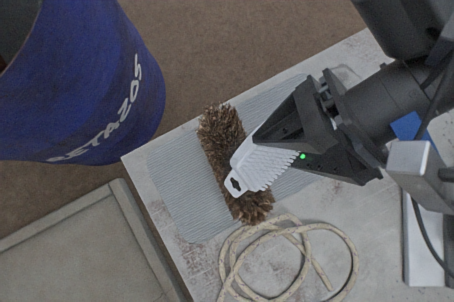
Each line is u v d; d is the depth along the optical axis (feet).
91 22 2.002
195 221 1.700
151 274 4.069
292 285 1.671
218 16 4.485
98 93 2.393
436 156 0.723
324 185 1.727
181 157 1.720
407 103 0.859
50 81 1.818
